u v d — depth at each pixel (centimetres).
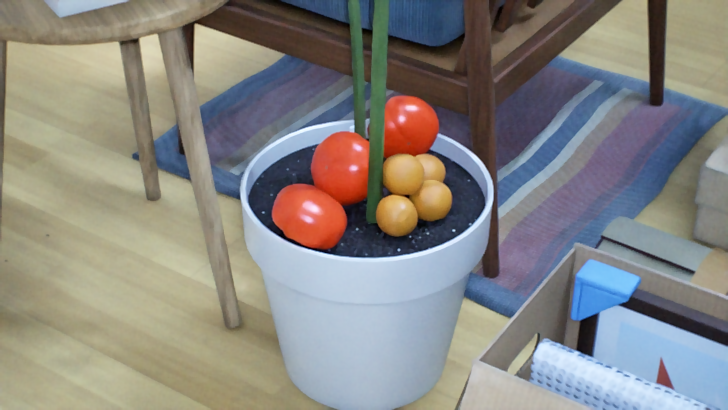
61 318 180.7
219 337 177.7
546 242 194.9
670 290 146.0
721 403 143.1
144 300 184.2
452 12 178.9
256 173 163.5
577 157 215.2
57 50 245.6
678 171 213.1
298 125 222.8
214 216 170.5
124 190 207.0
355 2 150.6
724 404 143.0
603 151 216.7
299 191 148.1
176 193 206.4
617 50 247.7
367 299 149.2
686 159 216.1
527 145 218.2
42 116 225.6
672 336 142.4
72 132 221.3
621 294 141.3
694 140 219.2
